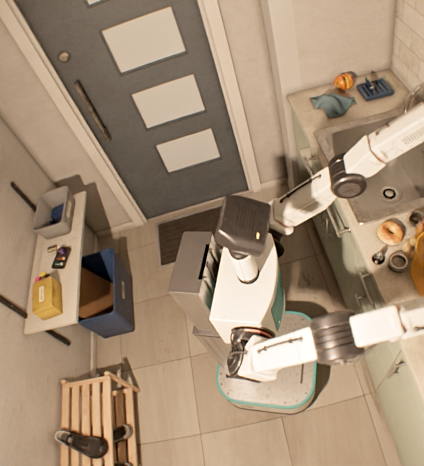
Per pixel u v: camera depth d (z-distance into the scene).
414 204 1.384
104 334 2.349
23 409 1.537
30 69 1.800
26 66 1.782
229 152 2.511
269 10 1.582
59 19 1.653
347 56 1.815
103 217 2.780
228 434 1.898
